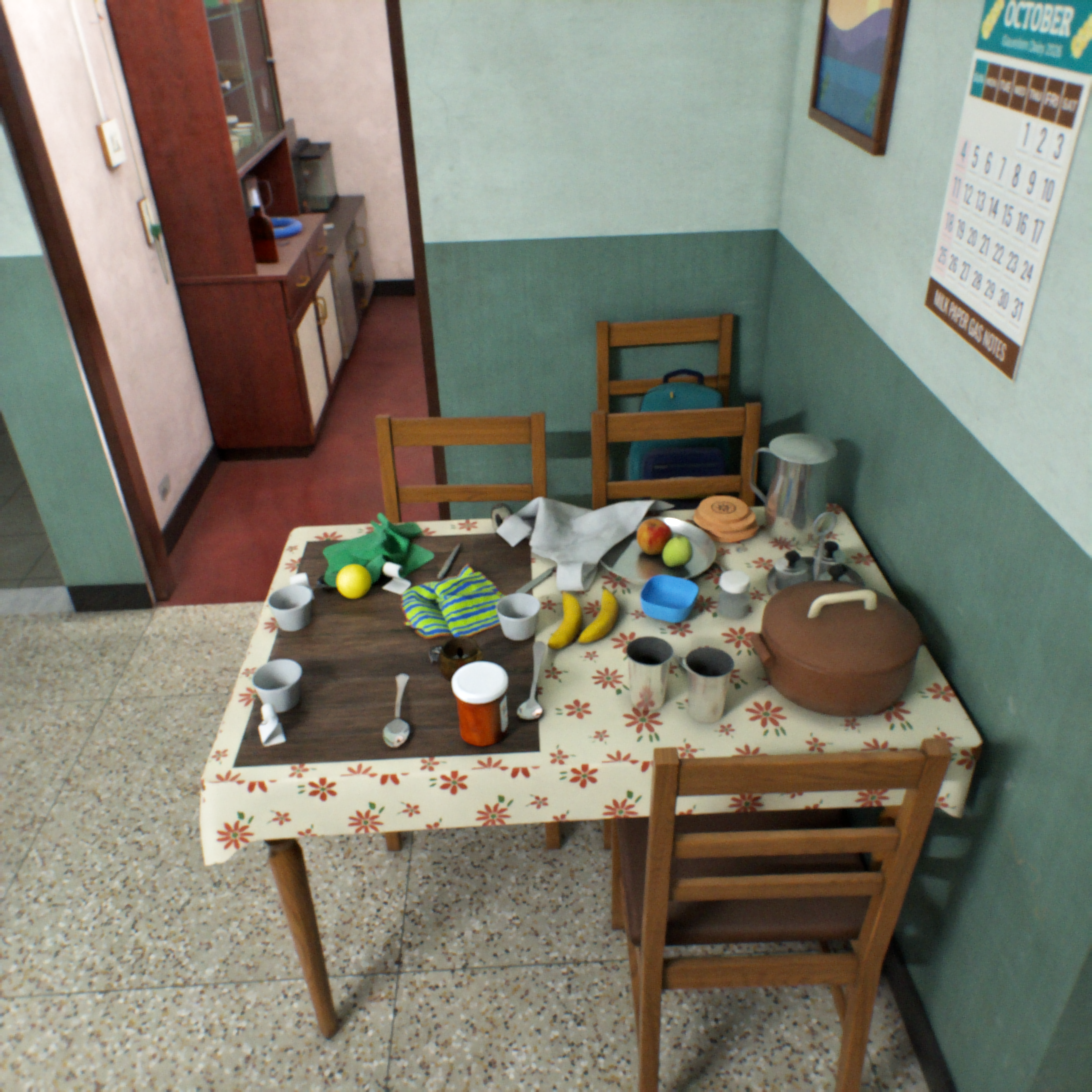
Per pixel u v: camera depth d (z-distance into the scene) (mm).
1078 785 1257
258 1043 1890
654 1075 1641
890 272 1805
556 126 2410
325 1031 1878
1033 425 1325
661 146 2445
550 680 1625
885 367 1848
